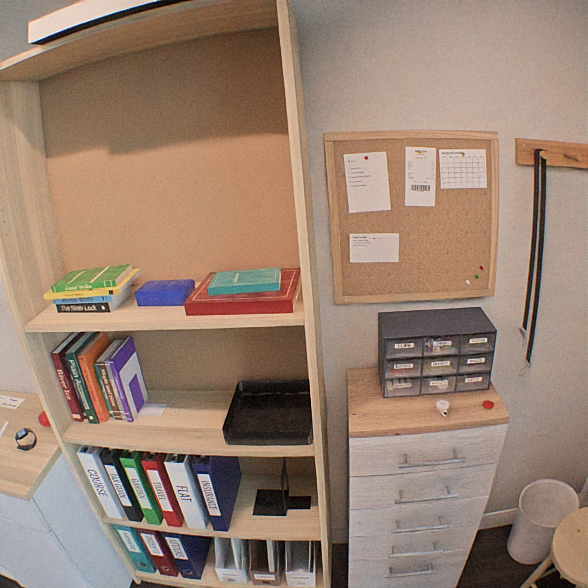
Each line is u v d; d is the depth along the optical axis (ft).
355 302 3.877
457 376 3.494
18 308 3.208
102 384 3.809
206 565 4.687
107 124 3.439
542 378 4.071
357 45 3.123
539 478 4.603
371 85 3.241
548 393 4.133
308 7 3.030
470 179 3.401
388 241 3.666
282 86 3.238
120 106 3.374
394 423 3.290
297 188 2.633
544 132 3.200
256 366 4.178
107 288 3.303
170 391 4.350
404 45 3.082
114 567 4.271
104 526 4.099
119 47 2.893
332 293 3.925
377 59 3.153
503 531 4.812
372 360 4.137
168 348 4.194
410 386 3.559
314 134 3.434
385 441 3.284
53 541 3.331
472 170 3.372
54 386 3.645
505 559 4.362
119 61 3.221
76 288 3.329
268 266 3.803
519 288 3.745
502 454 4.474
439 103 3.235
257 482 4.607
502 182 3.415
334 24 3.071
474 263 3.665
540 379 4.077
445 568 3.940
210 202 3.638
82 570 3.617
